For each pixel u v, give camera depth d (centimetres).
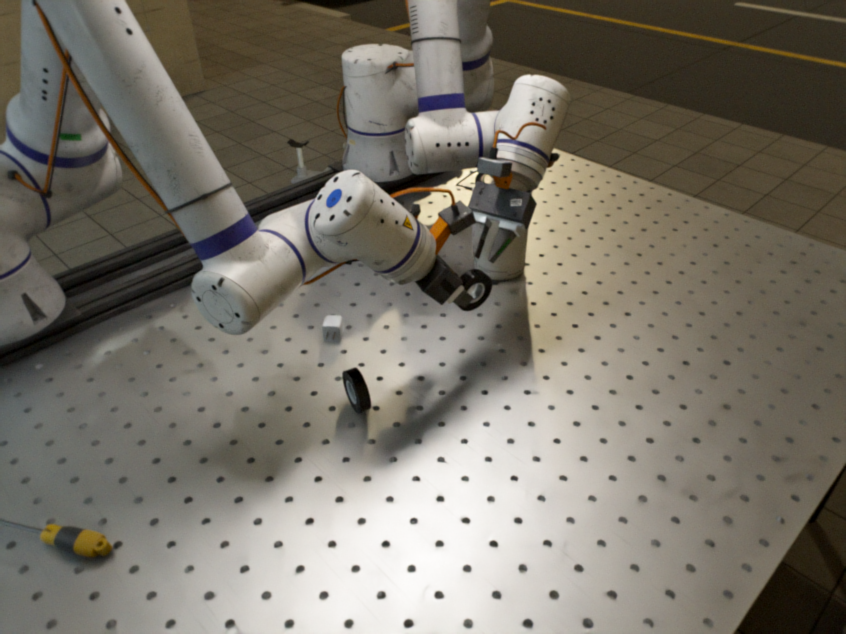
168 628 79.0
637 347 118.2
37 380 112.6
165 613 79.3
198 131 81.7
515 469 96.3
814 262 140.0
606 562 84.2
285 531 88.3
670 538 86.9
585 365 114.4
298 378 113.1
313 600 80.4
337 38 569.9
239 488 94.0
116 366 115.6
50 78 99.5
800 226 302.7
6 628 78.0
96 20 72.9
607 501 91.7
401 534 87.7
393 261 92.1
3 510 91.4
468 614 78.8
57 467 97.4
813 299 129.4
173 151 78.8
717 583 81.7
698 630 77.0
